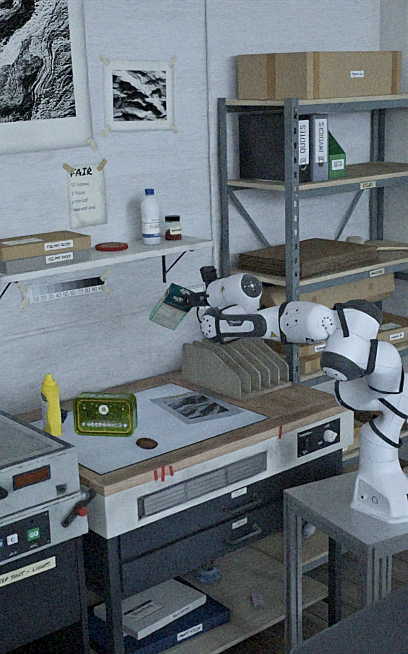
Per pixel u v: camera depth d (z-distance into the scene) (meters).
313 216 4.056
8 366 3.229
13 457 2.514
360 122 4.143
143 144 3.429
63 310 3.332
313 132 3.486
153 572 2.839
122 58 3.309
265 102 3.405
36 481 2.511
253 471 3.005
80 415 3.012
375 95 3.633
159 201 3.519
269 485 3.101
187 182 3.588
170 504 2.800
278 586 3.518
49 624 2.646
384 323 4.073
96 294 3.410
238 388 3.295
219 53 3.579
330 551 3.414
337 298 3.920
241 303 2.741
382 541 2.607
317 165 3.527
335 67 3.441
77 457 2.586
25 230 3.182
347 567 3.998
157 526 2.818
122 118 3.348
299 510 2.872
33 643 2.988
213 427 3.058
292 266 3.449
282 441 3.071
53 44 3.127
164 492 2.779
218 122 3.634
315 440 3.171
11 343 3.222
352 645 0.276
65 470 2.567
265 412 3.177
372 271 3.743
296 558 2.973
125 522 2.707
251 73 3.519
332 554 3.409
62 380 3.380
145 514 2.744
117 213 3.408
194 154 3.586
